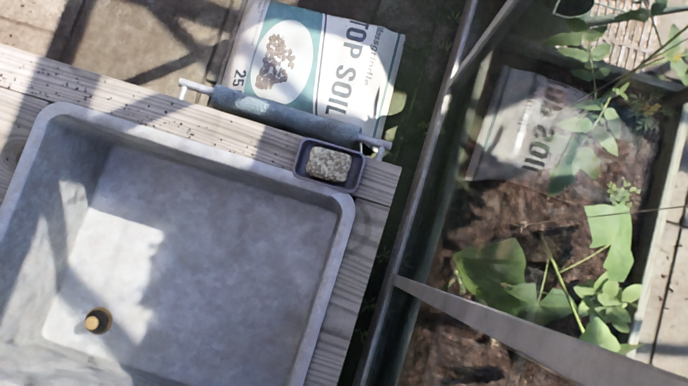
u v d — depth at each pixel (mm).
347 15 1590
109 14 1580
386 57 1522
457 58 1429
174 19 1584
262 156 703
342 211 691
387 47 1524
